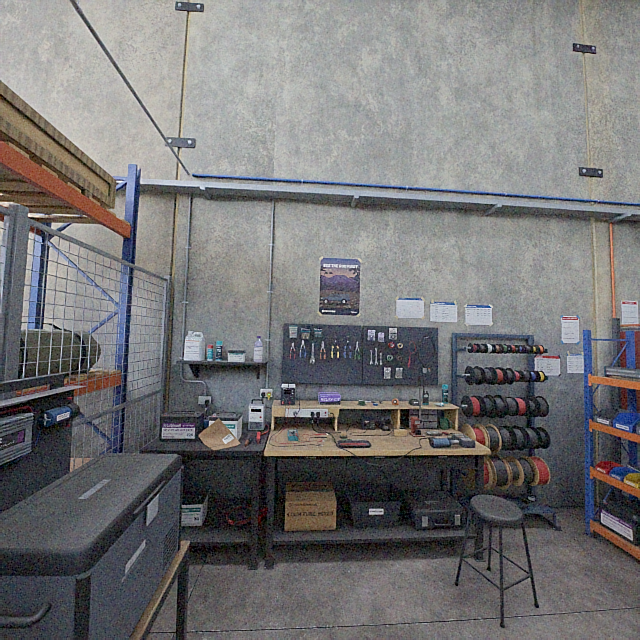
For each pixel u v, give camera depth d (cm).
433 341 304.9
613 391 326.1
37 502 95.2
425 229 320.7
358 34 327.8
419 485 305.1
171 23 313.4
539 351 295.3
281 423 297.0
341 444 240.5
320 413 272.0
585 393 277.4
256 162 311.6
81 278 292.7
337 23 326.8
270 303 304.6
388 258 316.0
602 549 250.0
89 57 305.2
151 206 301.4
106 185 237.5
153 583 110.5
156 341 275.5
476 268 322.4
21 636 71.6
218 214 305.8
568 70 344.4
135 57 308.6
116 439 254.9
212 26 316.4
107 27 308.2
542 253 328.9
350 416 304.0
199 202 305.0
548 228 331.1
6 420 103.7
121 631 89.6
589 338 277.1
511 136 334.1
